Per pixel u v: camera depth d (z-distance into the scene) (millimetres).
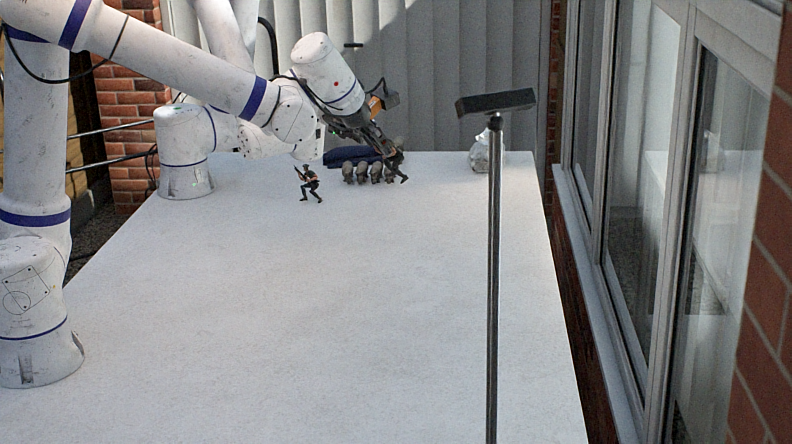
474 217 2713
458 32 4818
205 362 1977
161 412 1803
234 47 2477
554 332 2051
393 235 2604
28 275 1836
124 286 2346
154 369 1957
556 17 4624
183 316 2181
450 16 4795
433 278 2332
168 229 2702
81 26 1717
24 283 1836
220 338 2074
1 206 1966
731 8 1352
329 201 2878
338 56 2032
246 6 2684
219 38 2478
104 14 1748
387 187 2982
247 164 3255
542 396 1812
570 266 3372
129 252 2551
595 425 2659
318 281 2337
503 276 2330
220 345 2044
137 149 5113
